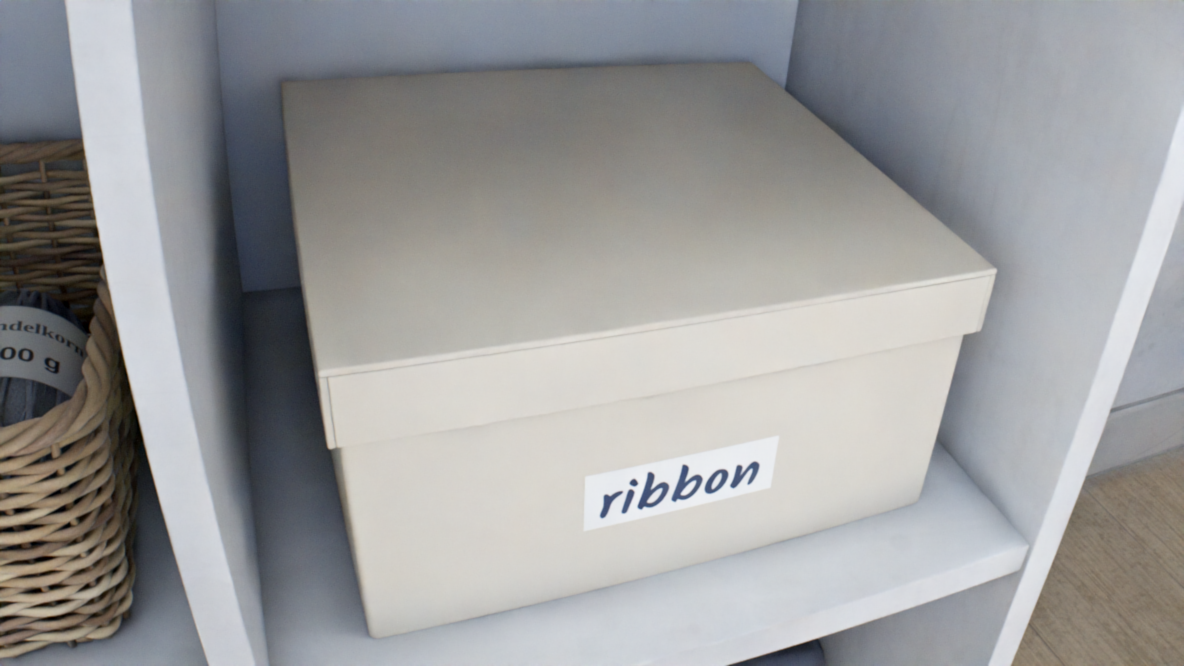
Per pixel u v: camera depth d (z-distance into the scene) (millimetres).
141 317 247
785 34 700
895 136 603
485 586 408
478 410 362
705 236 454
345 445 338
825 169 540
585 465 406
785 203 497
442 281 384
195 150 357
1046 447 505
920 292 454
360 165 453
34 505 301
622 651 415
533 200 455
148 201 236
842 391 465
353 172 446
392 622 390
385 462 356
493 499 389
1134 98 438
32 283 465
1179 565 1066
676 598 448
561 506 409
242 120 540
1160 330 1137
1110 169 454
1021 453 523
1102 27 451
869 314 444
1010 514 534
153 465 266
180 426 266
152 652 353
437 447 365
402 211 424
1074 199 476
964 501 544
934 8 560
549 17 611
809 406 458
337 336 340
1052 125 485
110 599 342
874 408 482
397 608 388
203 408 296
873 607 476
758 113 594
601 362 381
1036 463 513
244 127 542
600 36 633
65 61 474
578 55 631
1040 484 511
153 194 236
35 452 289
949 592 504
